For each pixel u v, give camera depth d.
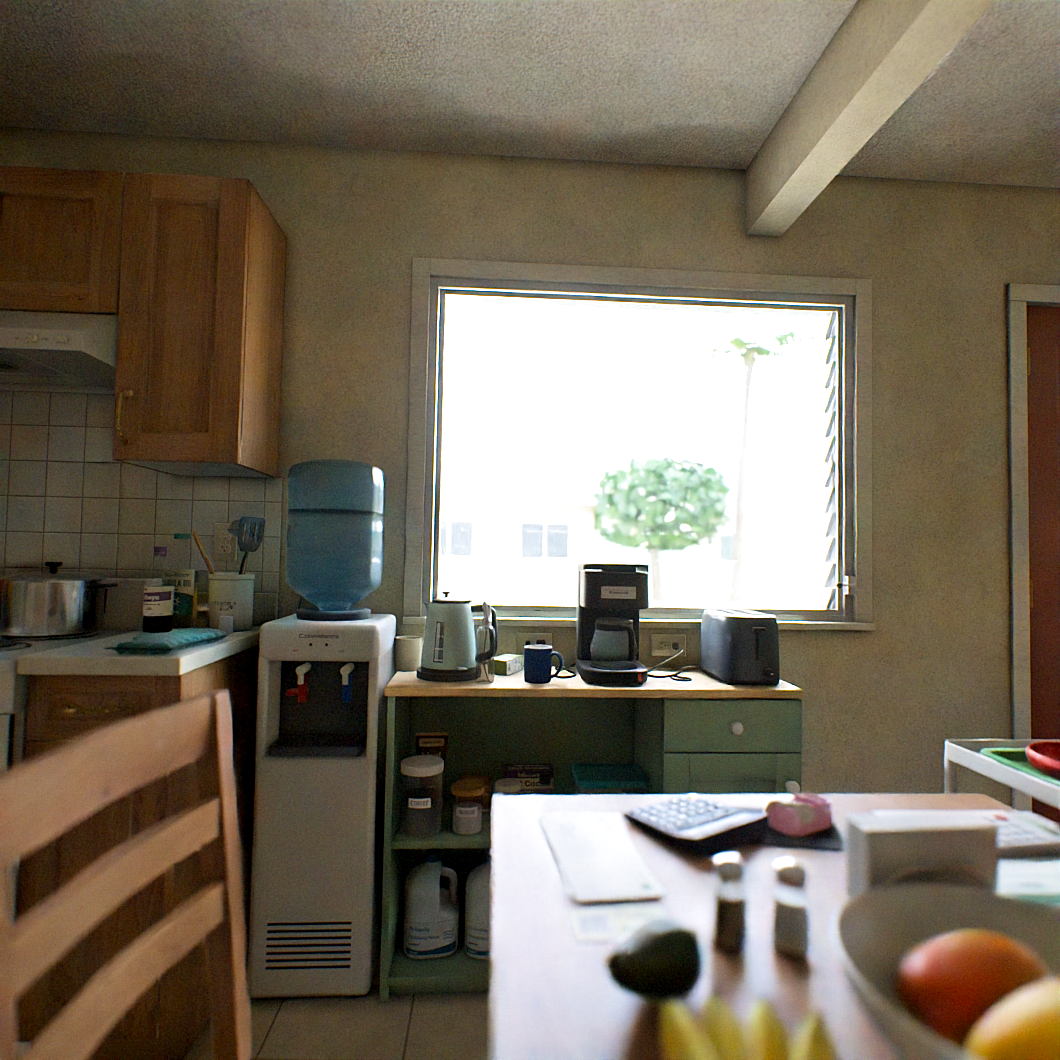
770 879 0.809
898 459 2.157
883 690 2.123
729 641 1.798
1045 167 2.118
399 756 1.798
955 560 2.156
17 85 1.832
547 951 0.653
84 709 1.356
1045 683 2.162
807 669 2.110
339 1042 1.523
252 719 1.844
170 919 0.776
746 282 2.132
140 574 1.979
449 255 2.086
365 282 2.066
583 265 2.099
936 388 2.175
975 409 2.181
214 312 1.712
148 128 2.009
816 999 0.589
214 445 1.697
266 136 2.037
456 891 1.825
